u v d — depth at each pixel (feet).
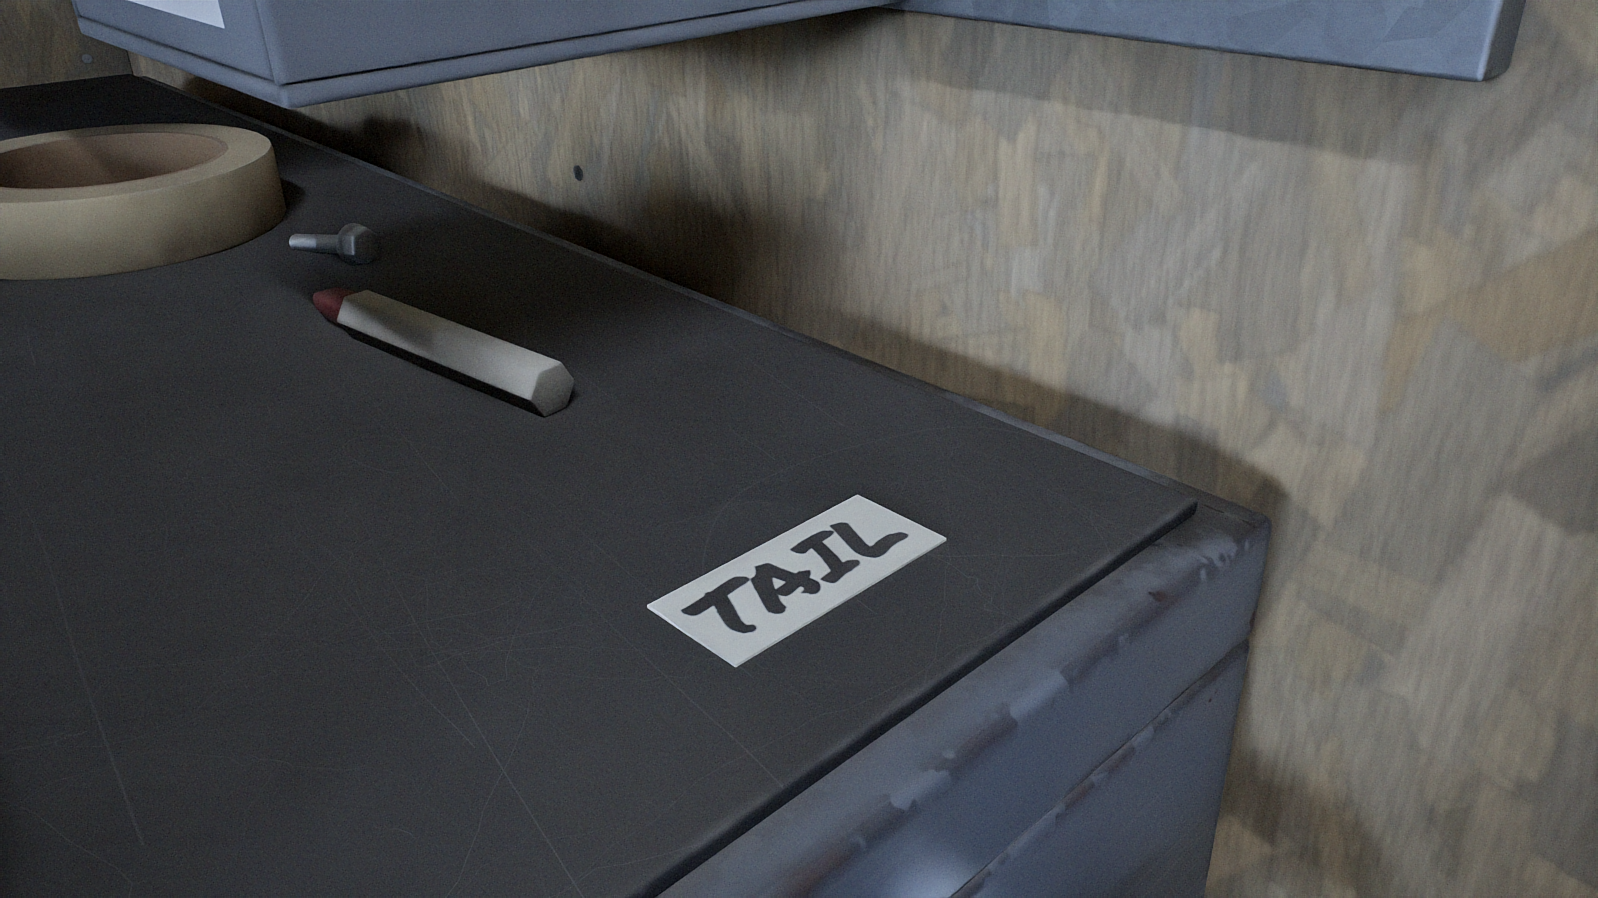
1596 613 0.776
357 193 1.498
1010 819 0.674
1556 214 0.720
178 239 1.255
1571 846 0.838
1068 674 0.676
